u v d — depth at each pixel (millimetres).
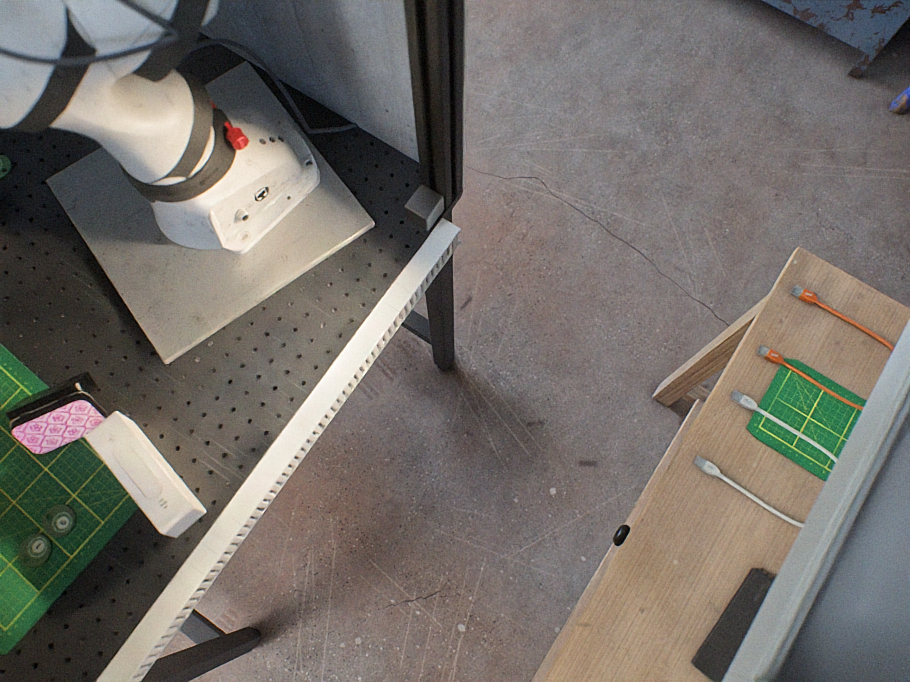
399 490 1713
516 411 1768
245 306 893
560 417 1763
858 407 971
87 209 934
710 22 2110
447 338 1537
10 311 904
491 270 1880
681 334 1825
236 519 830
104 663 782
